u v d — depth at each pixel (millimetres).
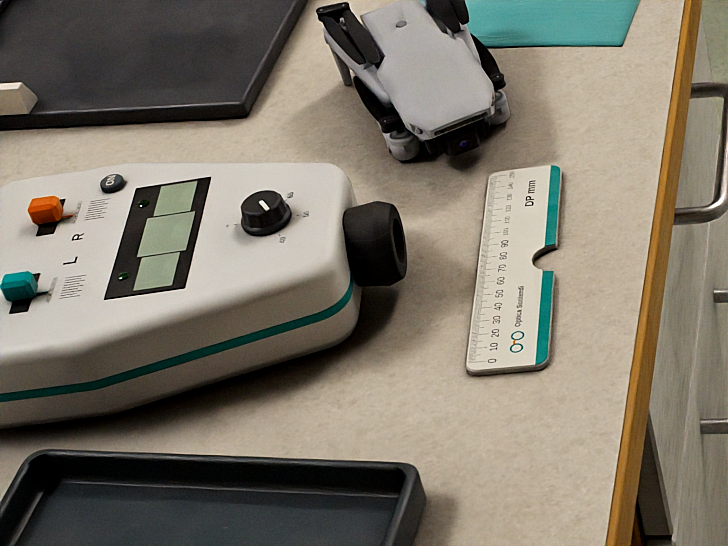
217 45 1137
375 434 840
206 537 804
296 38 1144
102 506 836
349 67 1042
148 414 891
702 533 1126
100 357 862
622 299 872
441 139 984
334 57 1070
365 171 1010
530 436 814
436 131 960
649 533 1017
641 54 1035
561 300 883
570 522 768
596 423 811
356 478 799
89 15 1211
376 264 883
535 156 982
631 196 934
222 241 893
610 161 962
